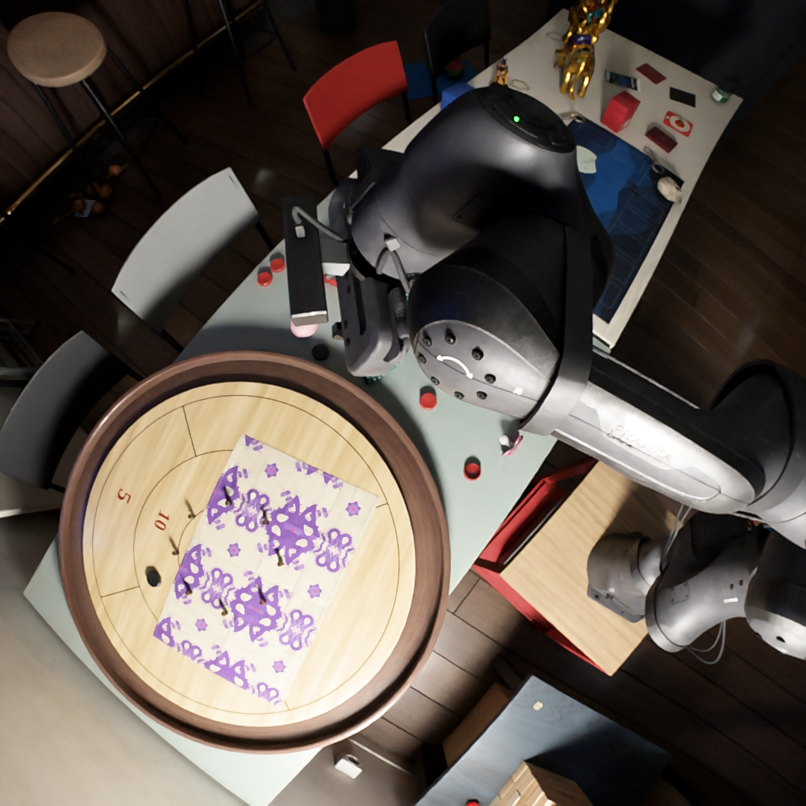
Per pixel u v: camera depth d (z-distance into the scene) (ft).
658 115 3.611
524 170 0.819
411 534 2.692
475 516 2.786
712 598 1.717
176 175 6.234
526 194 0.891
